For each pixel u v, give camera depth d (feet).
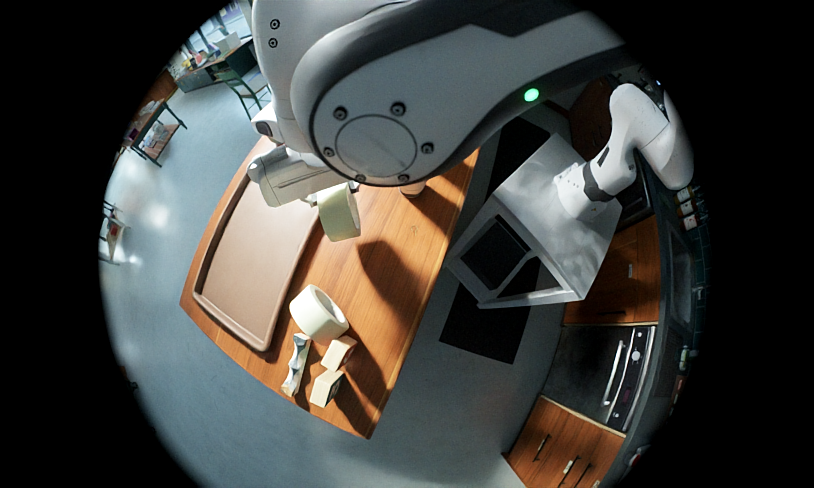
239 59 5.957
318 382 0.993
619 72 2.926
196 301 1.254
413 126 0.238
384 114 0.222
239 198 1.553
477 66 0.172
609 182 1.115
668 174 0.598
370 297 1.387
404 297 1.390
